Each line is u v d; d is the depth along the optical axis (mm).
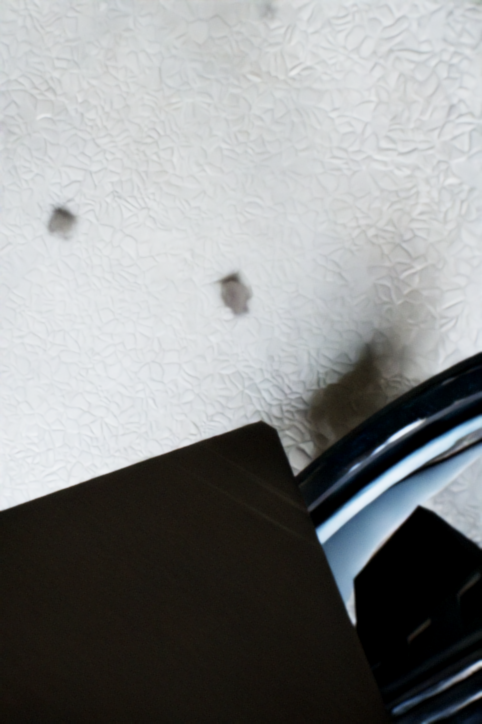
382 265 110
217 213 114
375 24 106
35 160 118
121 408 121
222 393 118
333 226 111
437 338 110
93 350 121
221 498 57
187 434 120
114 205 117
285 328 114
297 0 107
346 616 51
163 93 113
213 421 119
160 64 112
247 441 76
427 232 108
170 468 57
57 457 125
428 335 110
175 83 112
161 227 116
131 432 122
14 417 125
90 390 122
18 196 119
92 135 116
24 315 122
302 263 112
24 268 121
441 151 107
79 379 122
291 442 117
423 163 107
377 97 107
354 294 112
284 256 113
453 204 107
